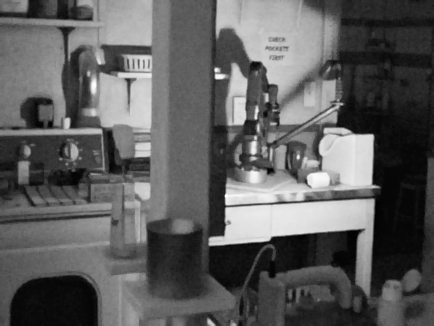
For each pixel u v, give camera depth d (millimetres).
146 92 3374
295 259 3807
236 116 3529
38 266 2493
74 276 2546
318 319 1480
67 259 2530
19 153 2995
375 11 6965
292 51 3646
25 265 2475
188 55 1287
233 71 3534
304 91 3697
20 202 2572
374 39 6916
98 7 3234
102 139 3147
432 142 6375
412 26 6592
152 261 1213
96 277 2580
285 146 3502
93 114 3182
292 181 3239
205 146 1322
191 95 1299
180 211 1318
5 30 3094
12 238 2479
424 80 6446
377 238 6211
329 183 3185
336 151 3299
